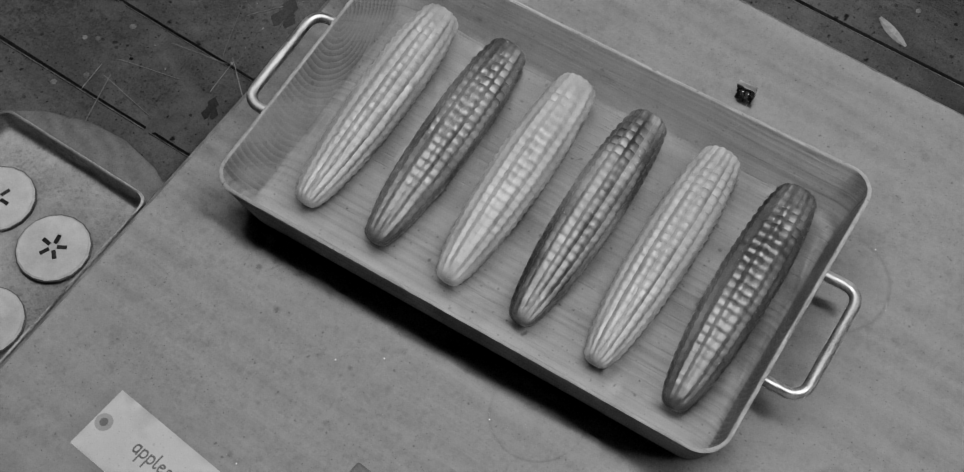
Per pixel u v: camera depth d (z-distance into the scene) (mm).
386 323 1137
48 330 1141
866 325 1127
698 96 1149
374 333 1133
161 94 2177
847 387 1106
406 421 1103
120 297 1151
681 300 1135
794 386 1108
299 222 1171
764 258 1104
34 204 1464
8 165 1490
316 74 1186
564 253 1113
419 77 1190
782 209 1122
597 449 1090
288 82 1161
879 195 1174
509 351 1074
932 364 1113
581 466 1085
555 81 1183
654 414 1096
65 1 2250
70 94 2180
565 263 1111
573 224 1121
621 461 1086
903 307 1133
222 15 2234
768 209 1127
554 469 1084
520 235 1162
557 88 1173
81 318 1145
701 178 1133
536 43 1204
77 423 1109
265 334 1135
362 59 1229
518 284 1115
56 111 2169
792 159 1141
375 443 1096
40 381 1123
